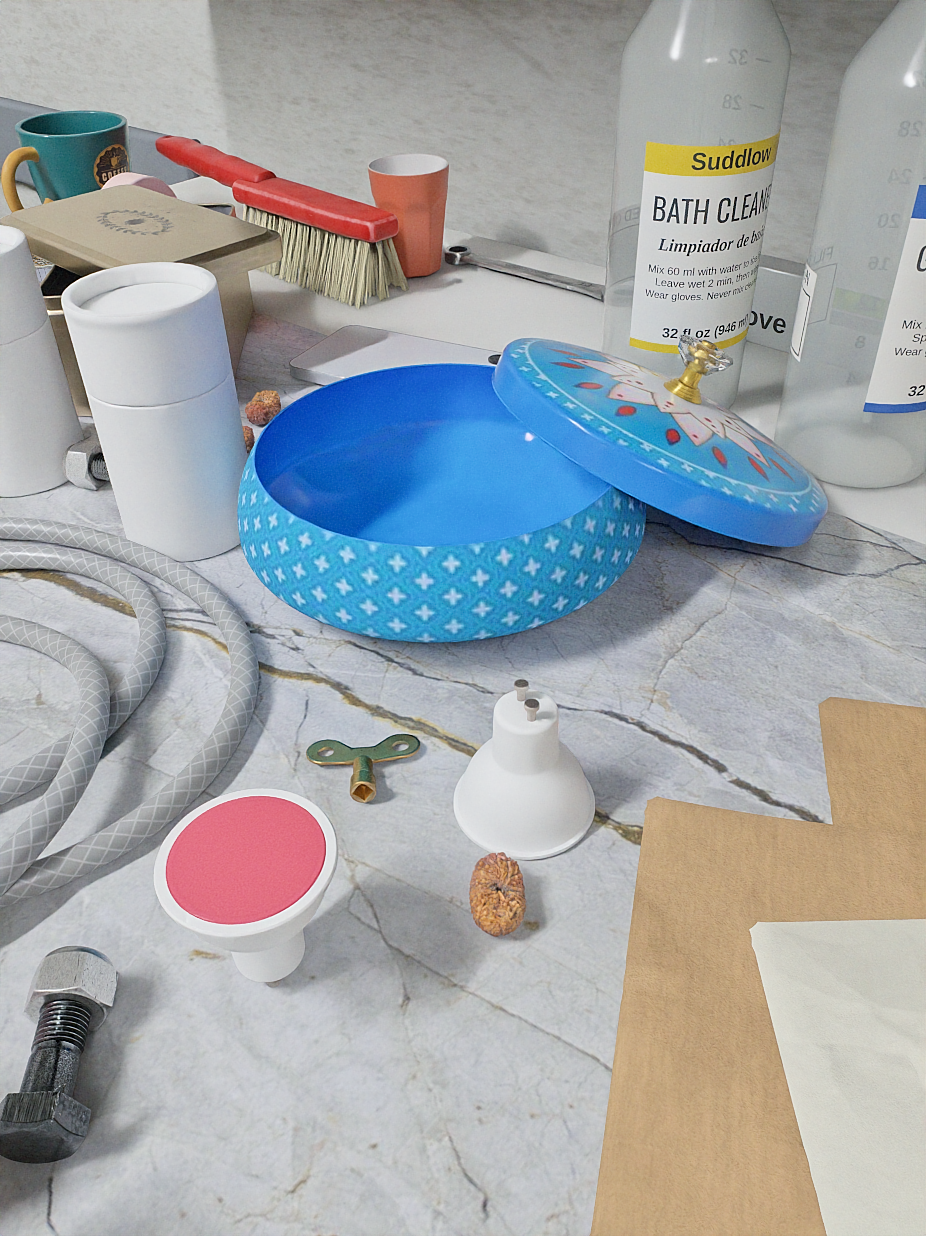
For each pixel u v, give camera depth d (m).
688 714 0.390
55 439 0.525
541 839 0.335
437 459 0.531
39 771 0.363
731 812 0.350
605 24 0.709
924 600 0.443
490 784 0.335
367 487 0.519
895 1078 0.272
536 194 0.816
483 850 0.341
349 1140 0.267
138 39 1.041
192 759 0.364
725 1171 0.258
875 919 0.312
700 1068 0.279
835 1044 0.280
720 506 0.405
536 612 0.393
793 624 0.432
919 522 0.493
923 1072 0.273
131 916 0.324
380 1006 0.297
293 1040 0.289
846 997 0.291
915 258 0.441
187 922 0.259
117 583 0.452
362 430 0.527
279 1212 0.254
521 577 0.384
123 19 1.041
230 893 0.265
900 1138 0.260
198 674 0.416
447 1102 0.274
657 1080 0.276
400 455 0.529
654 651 0.420
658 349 0.548
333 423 0.514
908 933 0.306
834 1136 0.261
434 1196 0.256
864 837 0.337
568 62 0.742
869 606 0.440
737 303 0.538
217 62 0.982
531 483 0.516
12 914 0.326
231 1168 0.262
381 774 0.370
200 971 0.308
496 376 0.457
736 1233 0.246
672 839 0.340
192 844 0.278
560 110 0.765
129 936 0.318
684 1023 0.289
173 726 0.392
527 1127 0.269
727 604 0.444
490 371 0.505
